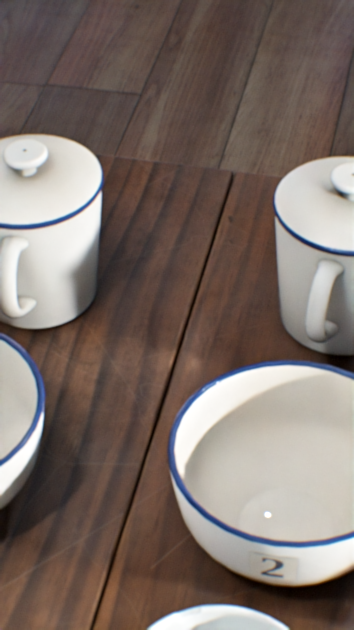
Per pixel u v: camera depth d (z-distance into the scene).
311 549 0.488
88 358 0.634
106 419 0.606
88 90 2.117
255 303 0.661
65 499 0.573
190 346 0.640
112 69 2.160
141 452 0.592
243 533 0.490
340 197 0.603
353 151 1.997
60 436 0.599
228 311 0.657
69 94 2.110
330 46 2.209
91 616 0.530
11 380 0.572
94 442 0.596
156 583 0.541
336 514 0.555
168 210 0.713
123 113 2.070
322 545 0.487
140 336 0.645
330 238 0.587
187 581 0.542
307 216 0.596
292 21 2.267
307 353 0.636
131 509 0.569
